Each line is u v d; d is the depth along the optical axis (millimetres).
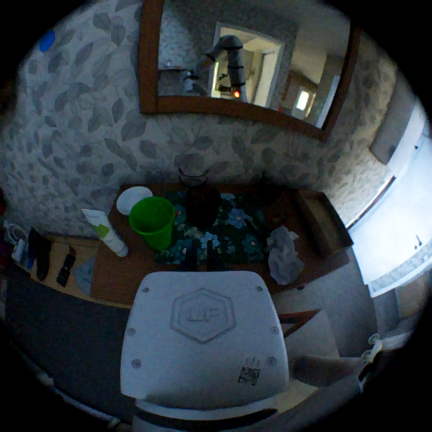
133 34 113
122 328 702
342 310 818
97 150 319
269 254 300
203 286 93
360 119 250
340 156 395
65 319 566
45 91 116
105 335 622
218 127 329
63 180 360
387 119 176
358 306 796
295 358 212
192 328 62
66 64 98
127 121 280
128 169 393
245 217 393
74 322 589
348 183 524
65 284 463
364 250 1102
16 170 225
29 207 402
